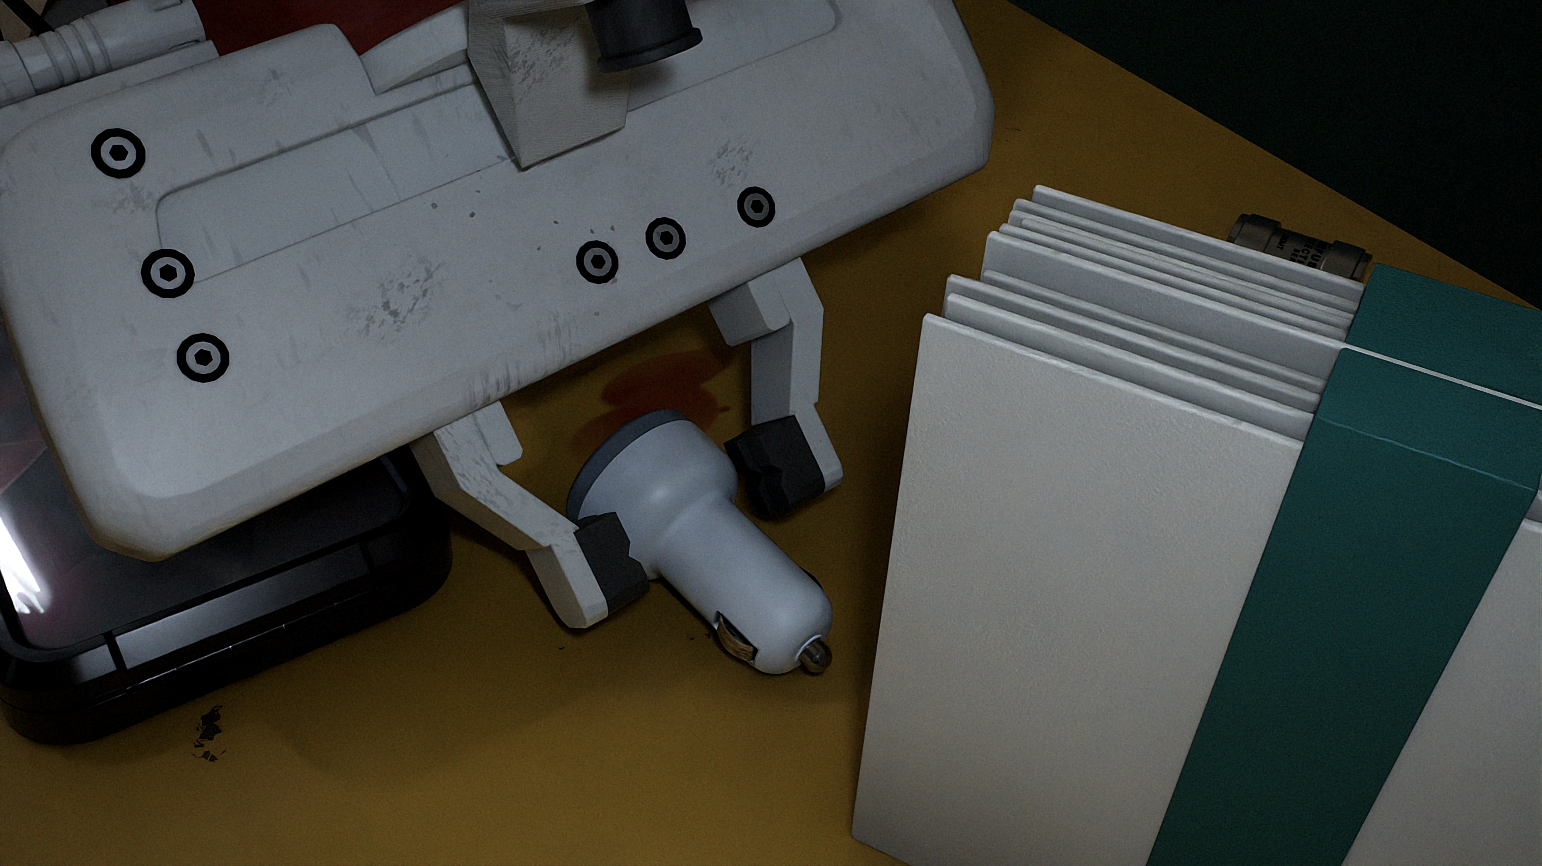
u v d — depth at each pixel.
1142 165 0.457
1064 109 0.481
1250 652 0.201
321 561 0.289
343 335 0.259
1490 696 0.187
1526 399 0.179
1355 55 0.786
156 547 0.245
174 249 0.251
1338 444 0.176
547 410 0.359
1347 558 0.184
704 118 0.295
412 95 0.270
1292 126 0.833
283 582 0.285
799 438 0.306
